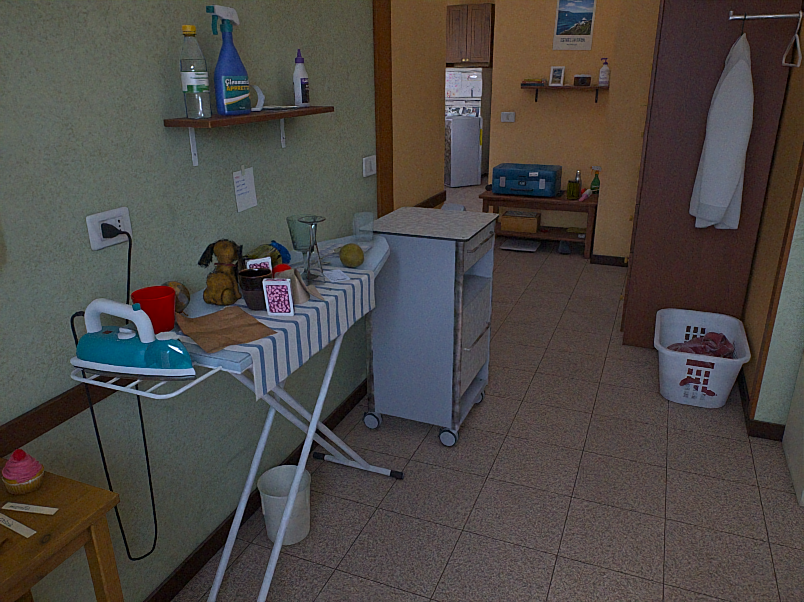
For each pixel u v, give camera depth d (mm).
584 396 2932
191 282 1750
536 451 2516
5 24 1180
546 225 5520
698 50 2886
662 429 2660
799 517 2134
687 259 3199
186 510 1855
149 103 1529
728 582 1869
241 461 2089
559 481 2332
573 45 4969
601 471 2388
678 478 2343
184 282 1724
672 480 2332
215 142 1770
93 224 1410
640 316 3383
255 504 2181
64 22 1292
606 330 3664
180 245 1691
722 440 2577
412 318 2422
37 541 1002
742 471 2379
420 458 2478
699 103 2953
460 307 2320
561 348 3435
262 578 1901
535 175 5000
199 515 1916
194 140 1685
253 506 2171
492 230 2602
